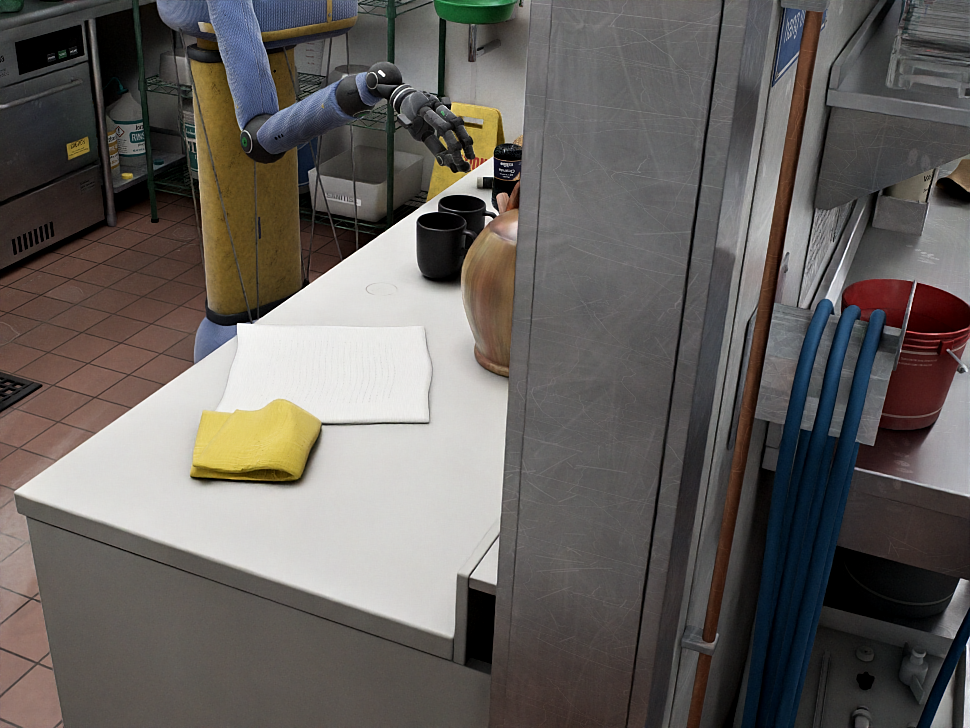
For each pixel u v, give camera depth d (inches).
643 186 33.58
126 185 184.20
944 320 70.26
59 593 59.83
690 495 39.89
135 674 60.13
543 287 36.29
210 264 136.60
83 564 57.98
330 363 70.79
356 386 68.43
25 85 159.99
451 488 59.81
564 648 42.21
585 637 41.59
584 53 32.61
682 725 60.49
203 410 63.94
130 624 58.50
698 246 33.84
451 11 154.64
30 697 94.49
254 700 57.05
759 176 42.56
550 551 40.58
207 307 140.47
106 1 168.01
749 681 56.31
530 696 43.91
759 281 49.48
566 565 40.56
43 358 145.19
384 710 53.51
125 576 57.02
